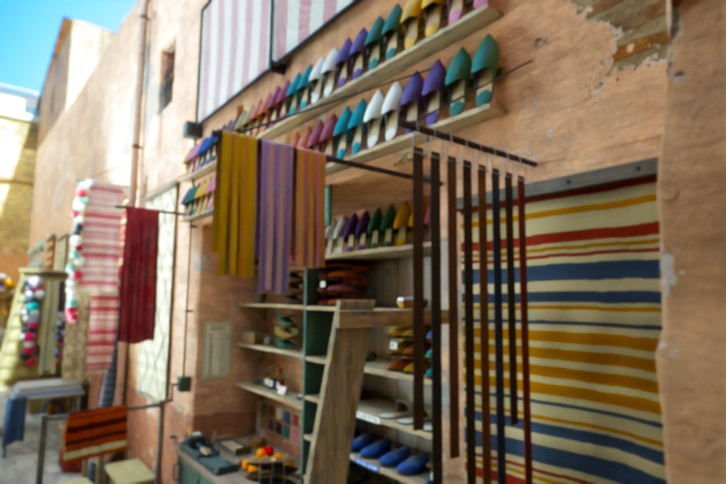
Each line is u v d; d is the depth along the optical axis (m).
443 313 1.639
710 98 0.807
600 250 1.263
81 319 5.588
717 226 0.751
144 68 5.441
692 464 0.726
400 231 2.557
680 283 0.787
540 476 1.339
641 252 1.181
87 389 6.454
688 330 0.770
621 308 1.212
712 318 0.747
